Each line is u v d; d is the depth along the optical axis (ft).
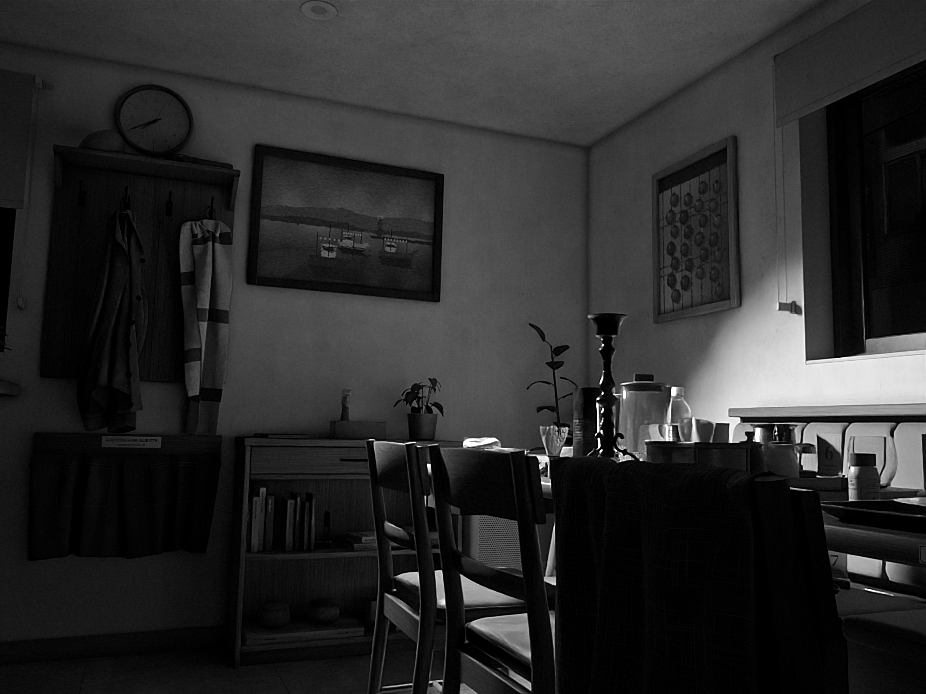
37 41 9.251
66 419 9.164
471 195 11.461
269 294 10.204
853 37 7.425
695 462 4.277
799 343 8.071
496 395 11.305
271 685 8.176
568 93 10.364
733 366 8.958
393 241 10.900
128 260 9.066
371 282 10.721
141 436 9.400
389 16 8.522
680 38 8.863
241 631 9.262
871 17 7.245
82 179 9.419
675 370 9.936
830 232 8.280
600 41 8.969
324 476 9.283
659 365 10.253
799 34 8.336
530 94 10.419
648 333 10.523
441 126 11.384
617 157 11.509
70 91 9.523
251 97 10.362
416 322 10.944
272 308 10.201
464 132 11.517
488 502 4.269
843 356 8.033
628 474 2.380
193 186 9.905
